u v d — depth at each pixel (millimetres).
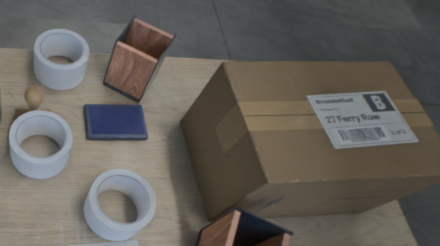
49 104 585
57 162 490
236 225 417
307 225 530
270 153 406
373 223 541
